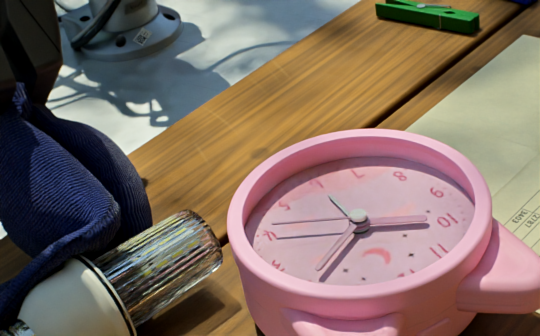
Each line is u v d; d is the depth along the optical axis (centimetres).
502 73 56.8
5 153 41.6
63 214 40.9
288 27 95.5
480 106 54.4
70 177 41.1
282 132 55.4
